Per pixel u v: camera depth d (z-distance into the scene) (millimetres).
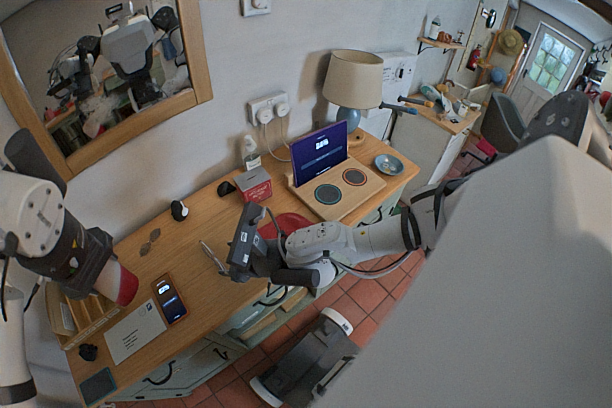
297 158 747
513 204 76
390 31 892
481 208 91
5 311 73
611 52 634
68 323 428
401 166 908
